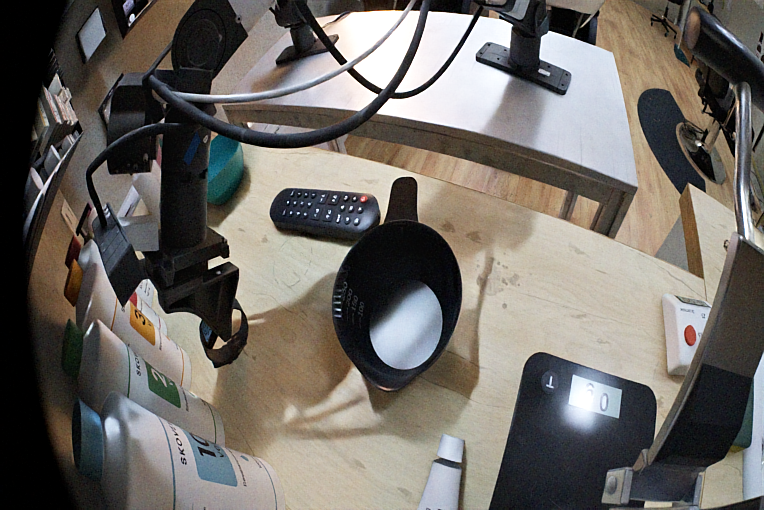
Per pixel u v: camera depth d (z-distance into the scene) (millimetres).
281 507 214
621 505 97
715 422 73
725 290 72
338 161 443
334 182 422
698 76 1461
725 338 73
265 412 271
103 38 260
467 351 297
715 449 73
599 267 328
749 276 65
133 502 55
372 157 1787
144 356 197
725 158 1689
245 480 178
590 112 464
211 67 155
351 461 250
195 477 119
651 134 1779
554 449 228
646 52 2489
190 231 194
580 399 246
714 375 76
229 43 163
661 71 2301
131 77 112
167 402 171
